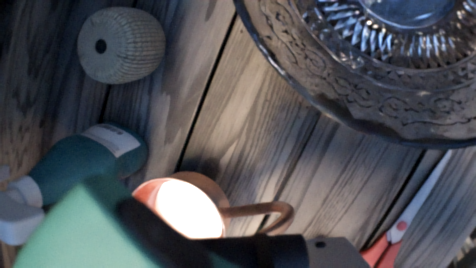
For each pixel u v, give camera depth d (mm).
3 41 353
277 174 369
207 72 362
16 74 348
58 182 283
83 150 323
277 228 228
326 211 365
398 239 342
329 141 346
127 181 423
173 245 92
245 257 154
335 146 346
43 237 82
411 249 349
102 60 311
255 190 380
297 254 154
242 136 369
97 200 82
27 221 224
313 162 356
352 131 338
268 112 356
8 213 218
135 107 395
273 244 159
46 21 358
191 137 385
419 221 340
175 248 92
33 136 427
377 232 356
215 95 366
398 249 342
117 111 403
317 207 366
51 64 404
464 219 324
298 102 345
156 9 360
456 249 334
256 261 153
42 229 83
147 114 393
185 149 405
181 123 384
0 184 387
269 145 364
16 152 402
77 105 418
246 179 380
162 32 351
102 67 313
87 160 315
